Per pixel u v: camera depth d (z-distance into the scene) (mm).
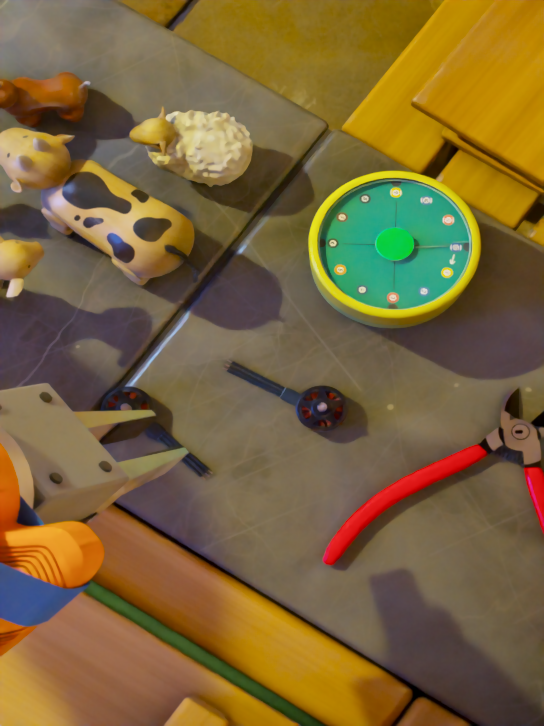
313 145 1199
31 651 1130
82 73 1207
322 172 1193
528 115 1237
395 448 1162
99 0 1216
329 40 1747
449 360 1171
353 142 1197
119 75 1207
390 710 1135
